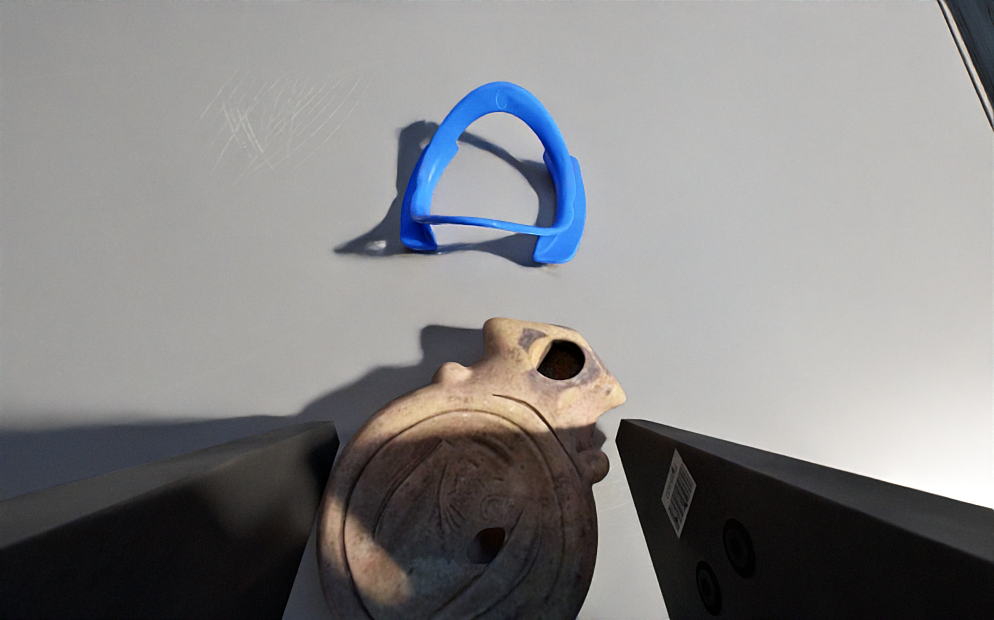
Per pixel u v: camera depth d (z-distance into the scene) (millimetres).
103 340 151
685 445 85
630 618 119
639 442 110
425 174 160
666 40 188
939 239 153
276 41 195
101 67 194
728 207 160
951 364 139
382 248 159
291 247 161
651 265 154
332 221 164
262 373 145
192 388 144
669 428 106
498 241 159
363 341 148
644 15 193
